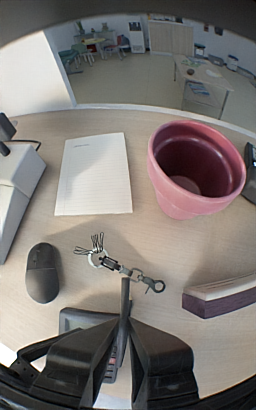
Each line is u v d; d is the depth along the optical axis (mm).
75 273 268
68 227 307
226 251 210
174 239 248
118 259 260
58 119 464
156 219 270
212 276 203
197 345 159
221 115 1123
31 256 268
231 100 1271
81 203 314
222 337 147
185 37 1509
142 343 55
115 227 284
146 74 1831
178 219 253
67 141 398
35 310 254
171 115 364
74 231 300
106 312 225
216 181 205
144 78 1777
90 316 211
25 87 420
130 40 2140
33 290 237
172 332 185
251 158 221
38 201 349
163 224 264
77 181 337
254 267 176
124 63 2177
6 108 531
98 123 409
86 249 274
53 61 317
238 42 920
